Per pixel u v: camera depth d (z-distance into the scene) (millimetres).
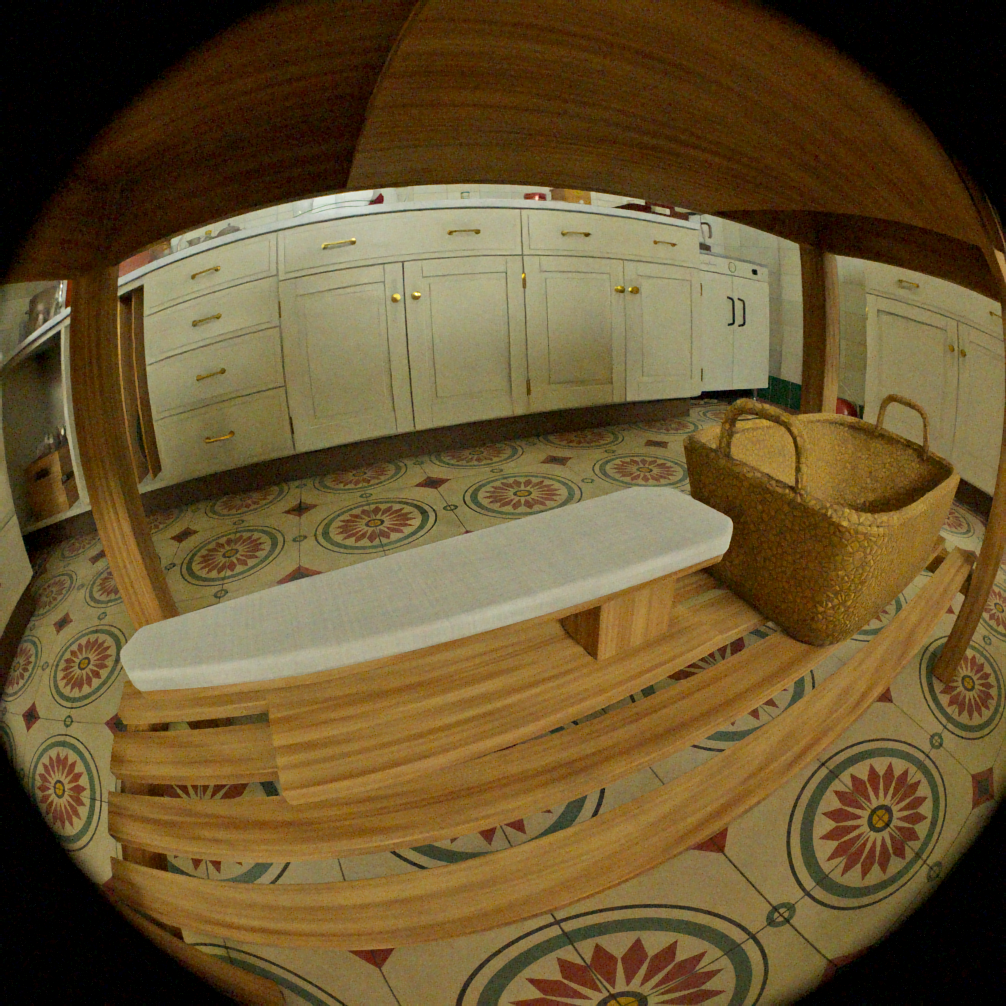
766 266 2027
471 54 138
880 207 256
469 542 385
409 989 238
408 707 365
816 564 370
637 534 384
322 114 328
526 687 385
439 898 219
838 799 407
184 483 1383
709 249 1912
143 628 269
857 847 317
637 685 388
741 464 434
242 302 1198
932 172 106
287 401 1406
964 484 1131
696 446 497
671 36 100
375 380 1478
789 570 408
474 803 297
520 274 1513
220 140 288
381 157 307
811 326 731
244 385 1303
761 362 2236
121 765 253
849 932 182
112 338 350
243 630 280
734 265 1959
